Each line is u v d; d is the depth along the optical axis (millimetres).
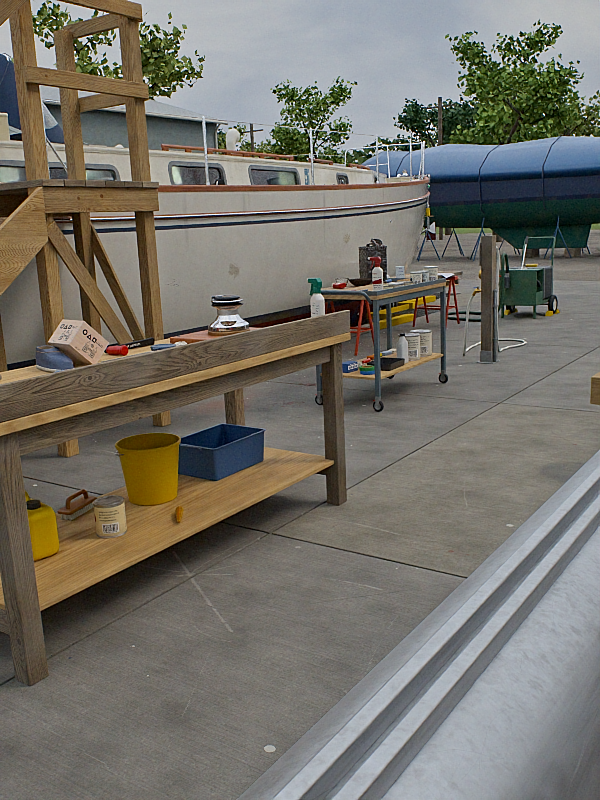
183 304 6639
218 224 6795
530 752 372
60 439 2324
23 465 4526
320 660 2362
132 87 4747
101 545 2746
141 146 4901
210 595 2814
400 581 2857
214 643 2486
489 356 7025
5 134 5975
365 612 2641
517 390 5893
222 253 6892
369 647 2422
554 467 4063
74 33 5113
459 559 3019
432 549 3122
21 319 5329
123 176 6750
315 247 8143
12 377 2776
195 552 3197
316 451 4544
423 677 396
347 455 4439
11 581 2223
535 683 413
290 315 8211
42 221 4281
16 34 4151
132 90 4749
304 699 2170
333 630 2533
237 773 1885
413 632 480
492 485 3834
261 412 5561
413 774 338
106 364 2380
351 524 3420
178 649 2459
